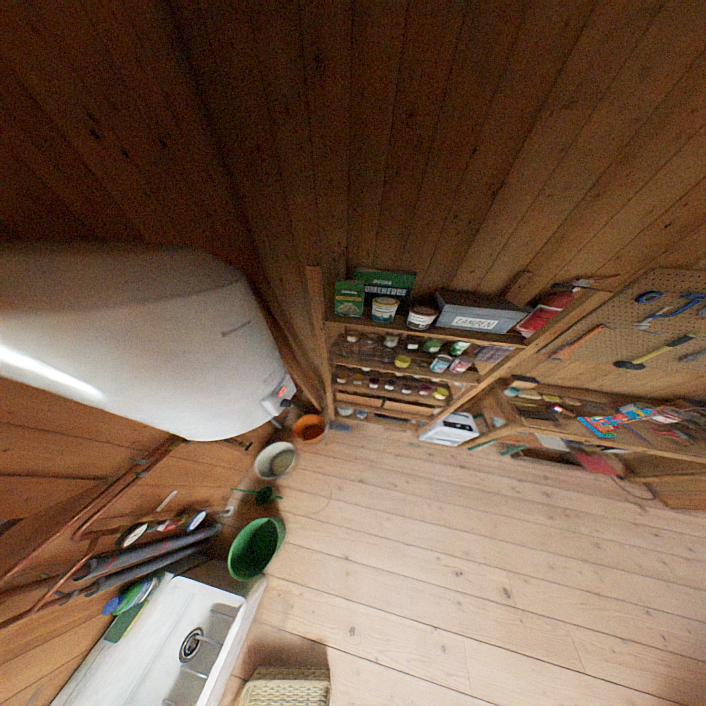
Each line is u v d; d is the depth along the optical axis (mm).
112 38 390
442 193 627
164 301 248
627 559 1058
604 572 1010
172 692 679
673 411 1000
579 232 639
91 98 383
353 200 687
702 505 1169
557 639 828
